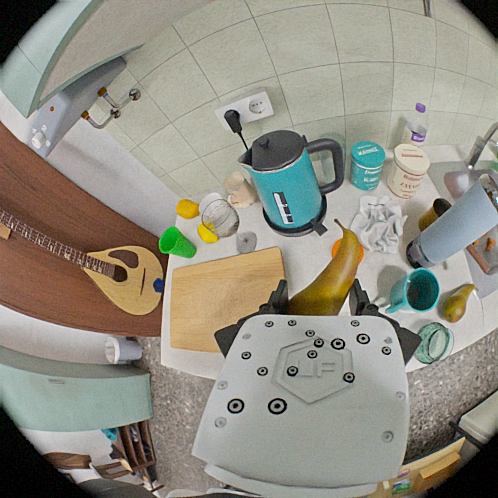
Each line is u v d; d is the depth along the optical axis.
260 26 0.197
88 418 0.473
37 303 0.276
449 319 0.207
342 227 0.158
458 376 0.465
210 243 0.553
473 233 0.154
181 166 0.545
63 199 0.446
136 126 0.380
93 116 0.302
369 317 0.091
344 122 0.405
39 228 0.334
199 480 0.585
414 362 0.230
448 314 0.211
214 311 0.429
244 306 0.408
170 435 0.946
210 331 0.409
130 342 1.437
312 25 0.186
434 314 0.253
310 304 0.154
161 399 1.171
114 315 0.606
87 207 0.565
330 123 0.414
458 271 0.256
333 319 0.098
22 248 0.253
